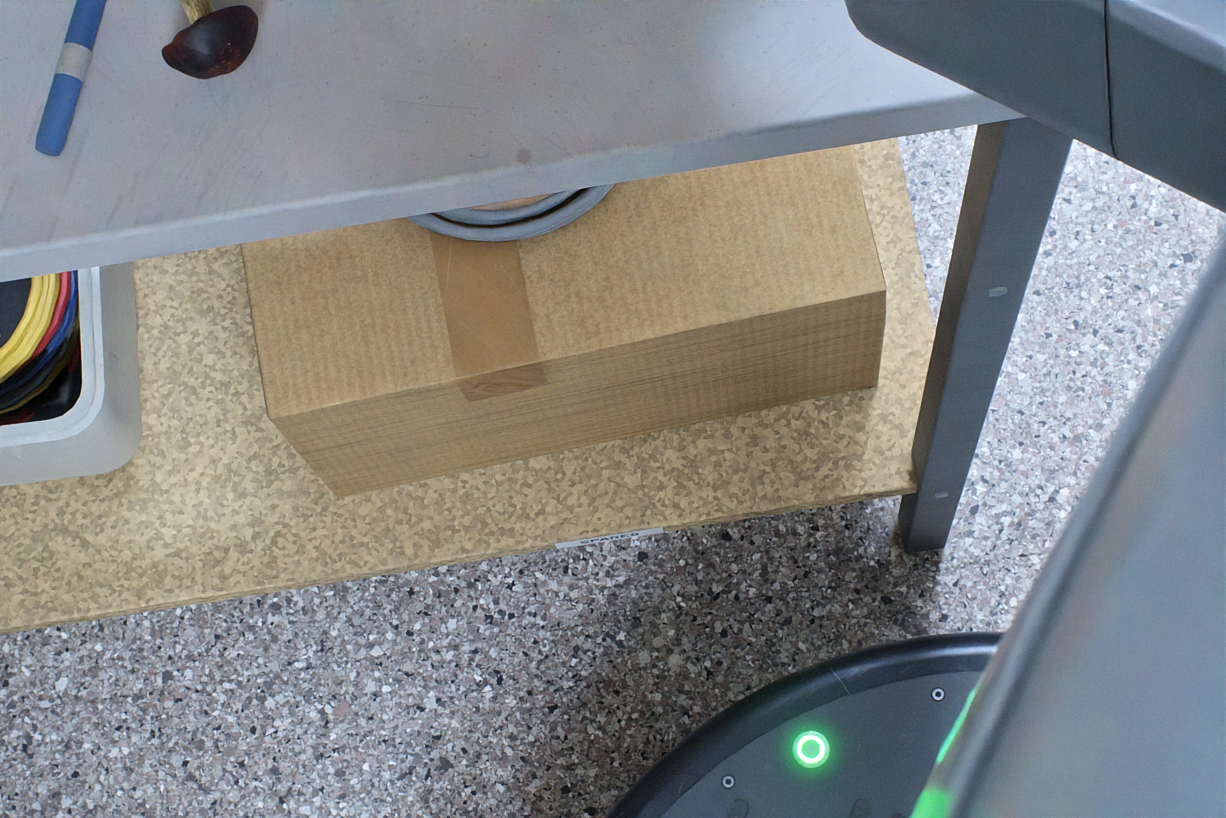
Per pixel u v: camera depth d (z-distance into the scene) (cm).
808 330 129.1
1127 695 8.6
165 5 80.2
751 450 143.1
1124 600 9.0
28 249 78.2
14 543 145.3
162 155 78.6
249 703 160.5
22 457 135.5
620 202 127.3
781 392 140.6
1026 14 62.7
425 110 78.3
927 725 130.4
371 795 158.0
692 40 78.2
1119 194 165.9
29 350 137.2
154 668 161.7
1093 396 161.9
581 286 126.0
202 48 76.3
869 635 158.4
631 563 161.1
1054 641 11.1
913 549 158.5
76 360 142.3
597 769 157.3
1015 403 162.2
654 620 159.9
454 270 126.8
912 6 65.7
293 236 128.2
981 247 96.9
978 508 160.3
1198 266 163.9
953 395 119.9
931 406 125.7
